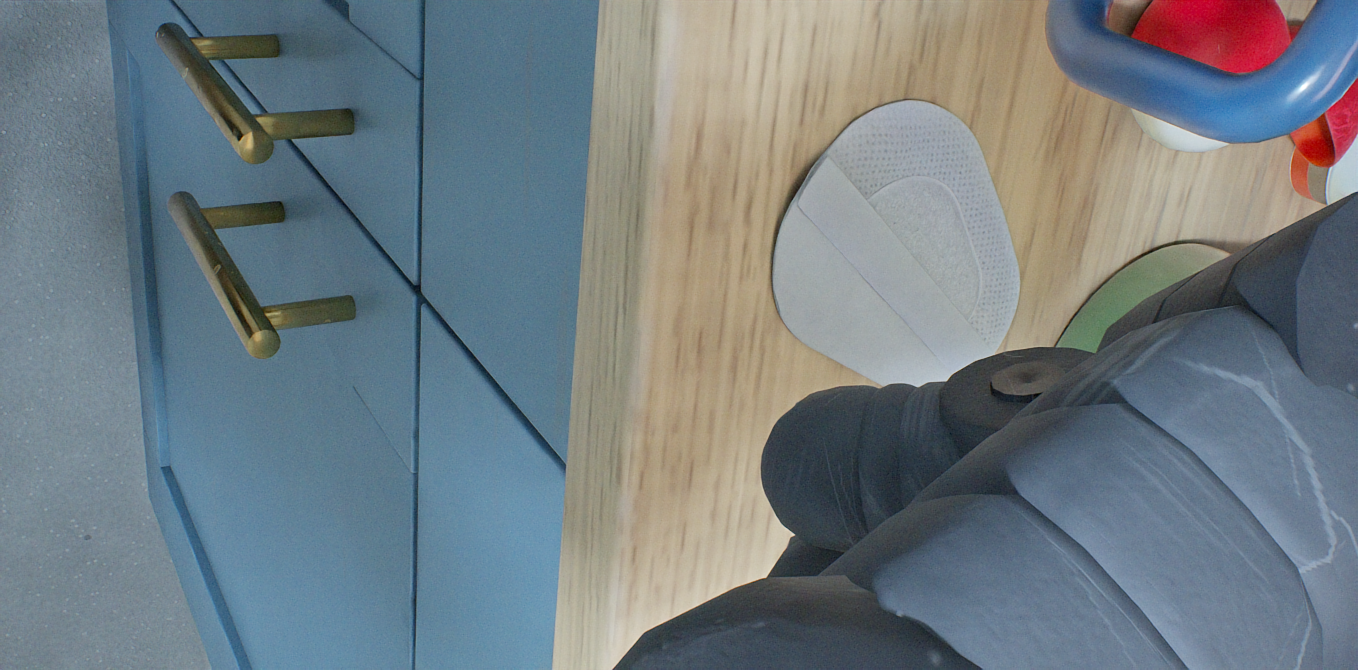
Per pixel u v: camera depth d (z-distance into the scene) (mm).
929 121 278
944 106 279
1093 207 316
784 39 252
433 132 408
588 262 279
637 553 289
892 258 285
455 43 382
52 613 1221
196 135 732
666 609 301
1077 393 51
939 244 292
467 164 387
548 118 335
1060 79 293
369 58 452
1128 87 226
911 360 303
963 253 297
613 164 263
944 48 272
